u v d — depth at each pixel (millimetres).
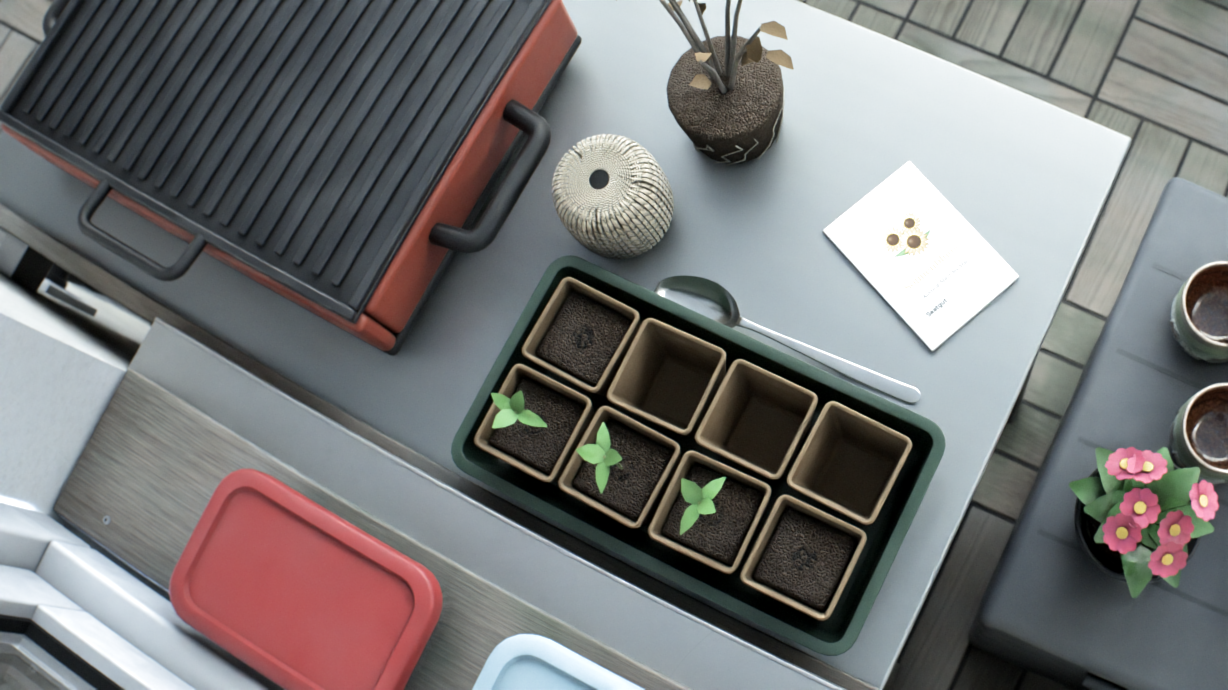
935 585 1574
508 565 752
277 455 772
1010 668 1538
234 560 662
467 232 805
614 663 702
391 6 838
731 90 833
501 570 751
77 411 728
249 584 658
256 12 839
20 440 683
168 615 673
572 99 906
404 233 784
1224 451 1067
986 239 871
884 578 754
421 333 849
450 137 798
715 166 888
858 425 784
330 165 796
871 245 865
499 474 785
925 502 813
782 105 868
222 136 807
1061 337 1674
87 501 727
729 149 850
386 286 781
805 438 823
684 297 853
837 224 870
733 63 787
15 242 925
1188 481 968
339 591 657
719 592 751
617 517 750
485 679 627
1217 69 1802
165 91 819
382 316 790
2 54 1828
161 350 794
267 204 791
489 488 815
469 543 756
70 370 709
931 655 1544
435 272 837
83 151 805
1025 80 1795
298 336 848
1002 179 885
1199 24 1825
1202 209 1153
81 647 600
